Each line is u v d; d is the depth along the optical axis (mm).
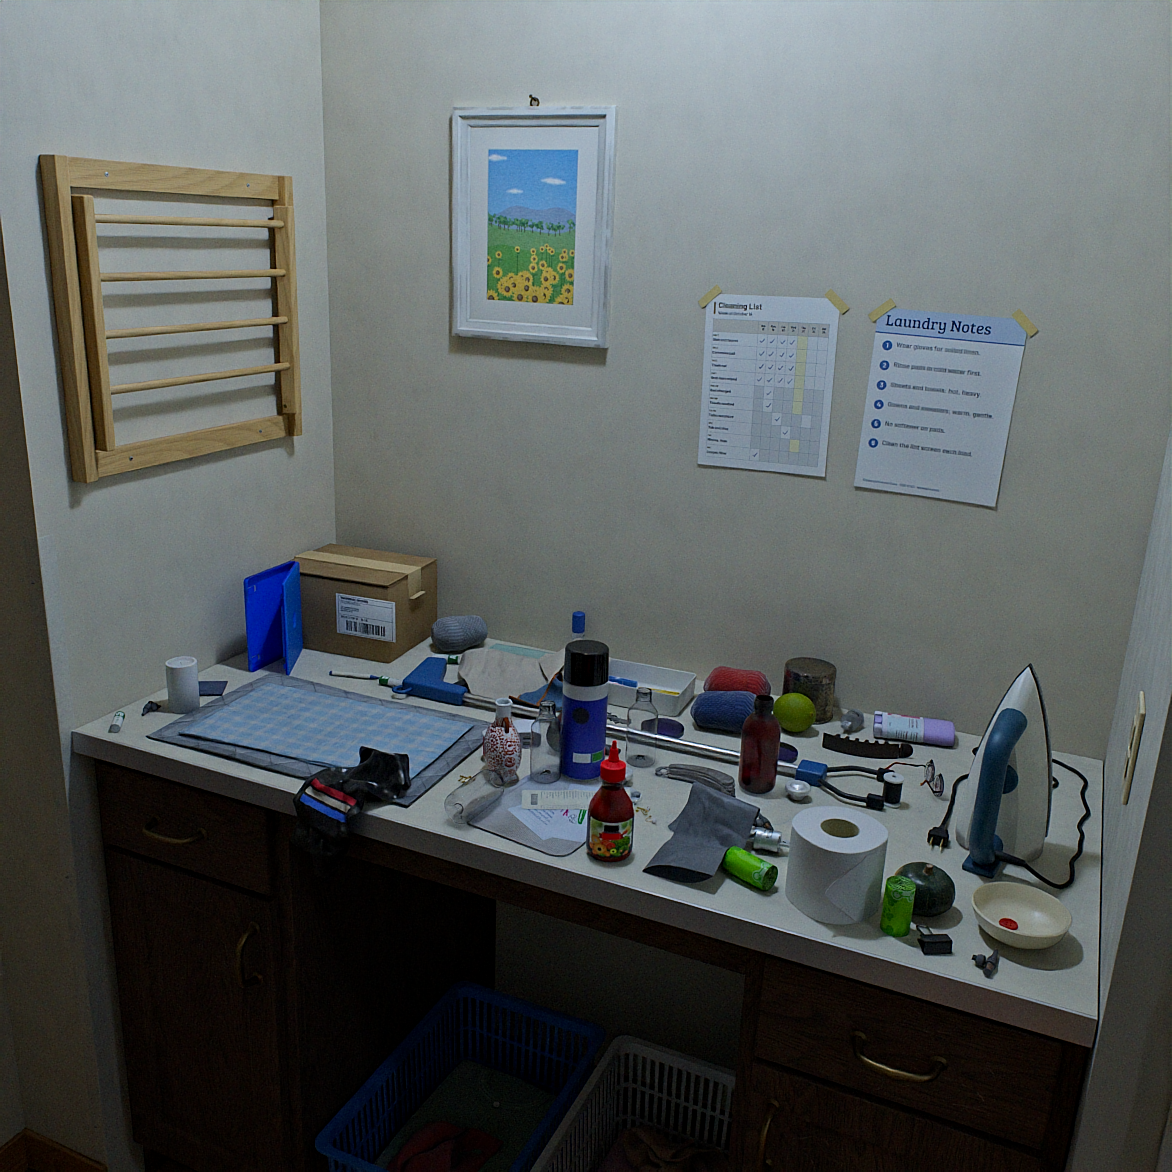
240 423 1940
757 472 1865
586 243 1877
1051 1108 1246
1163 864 1072
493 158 1907
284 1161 1805
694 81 1743
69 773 1731
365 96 1985
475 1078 2123
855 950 1258
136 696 1837
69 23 1528
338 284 2110
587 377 1948
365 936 1878
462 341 2032
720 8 1699
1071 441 1653
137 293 1707
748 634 1947
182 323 1800
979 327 1664
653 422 1918
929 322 1691
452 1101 2058
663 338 1872
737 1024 2170
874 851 1290
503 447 2053
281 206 1916
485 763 1665
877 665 1865
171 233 1750
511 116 1866
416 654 2078
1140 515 1640
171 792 1686
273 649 2023
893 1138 1318
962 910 1342
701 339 1845
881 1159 1339
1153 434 1605
